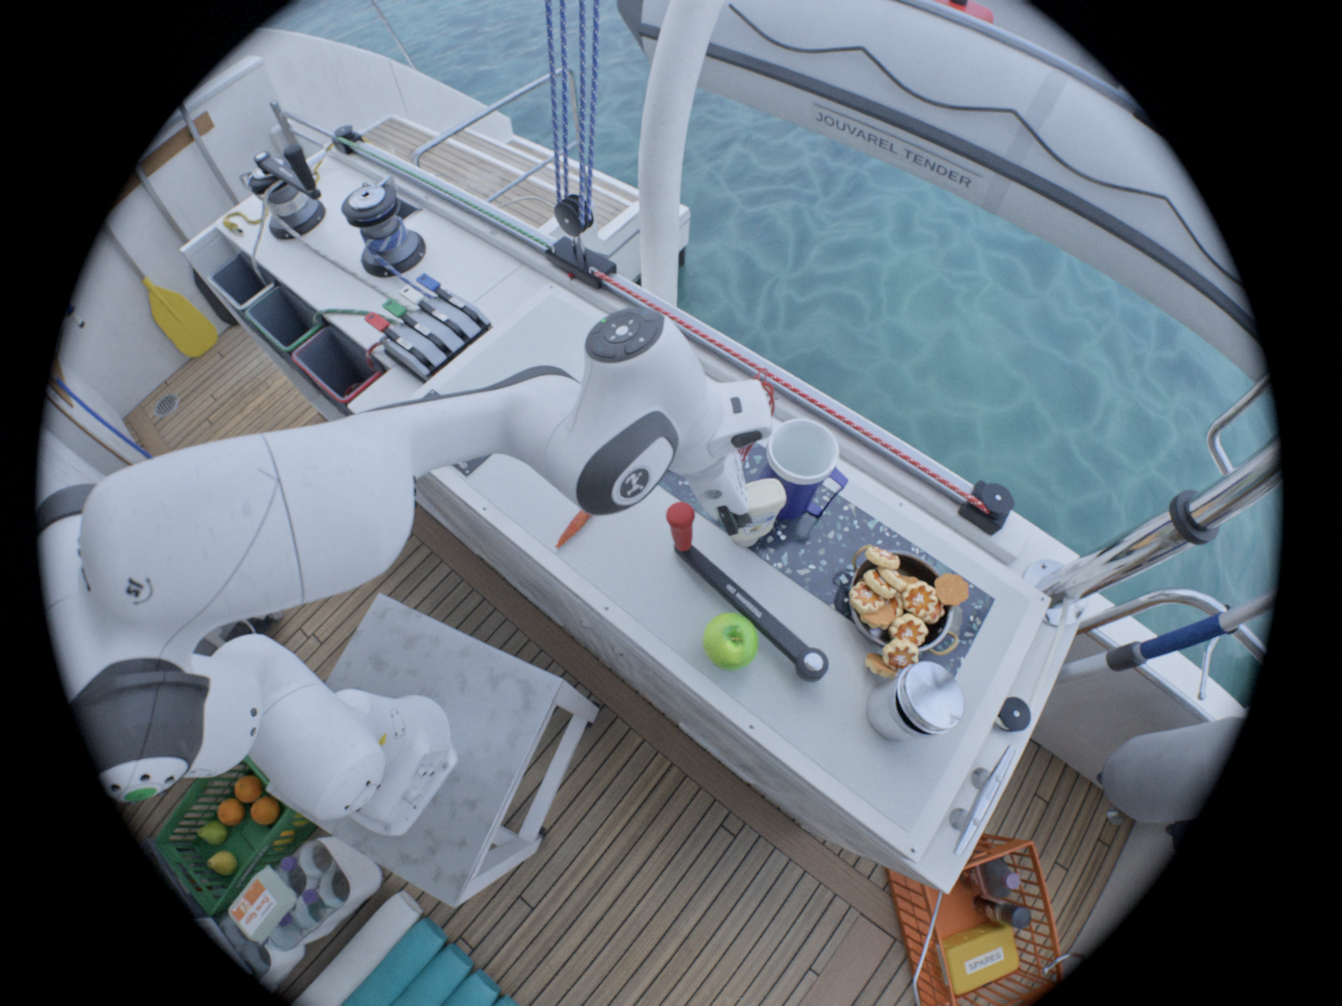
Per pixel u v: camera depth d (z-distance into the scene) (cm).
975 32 112.4
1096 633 92.7
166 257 181.6
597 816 141.0
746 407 54.0
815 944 126.6
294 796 50.4
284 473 28.6
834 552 83.5
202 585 25.8
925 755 70.8
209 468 26.7
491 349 102.0
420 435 42.5
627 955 126.1
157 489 24.9
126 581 23.5
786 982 122.7
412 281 117.0
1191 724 94.5
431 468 45.8
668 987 122.7
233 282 132.7
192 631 27.8
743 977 123.5
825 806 75.3
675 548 82.3
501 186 258.1
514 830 139.2
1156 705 99.2
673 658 77.1
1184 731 83.5
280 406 200.6
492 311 112.4
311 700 55.1
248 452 28.4
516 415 49.6
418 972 117.4
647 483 47.9
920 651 76.7
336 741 52.8
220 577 26.3
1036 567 86.3
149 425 198.3
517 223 117.2
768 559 83.1
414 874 78.0
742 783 144.4
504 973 123.7
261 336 134.1
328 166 139.4
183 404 202.4
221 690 42.2
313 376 110.1
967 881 127.2
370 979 115.1
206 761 40.3
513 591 168.4
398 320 111.8
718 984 122.9
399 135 283.9
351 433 33.4
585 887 133.2
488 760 85.8
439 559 173.1
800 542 84.3
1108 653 70.7
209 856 131.0
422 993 113.8
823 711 73.6
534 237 110.8
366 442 33.2
